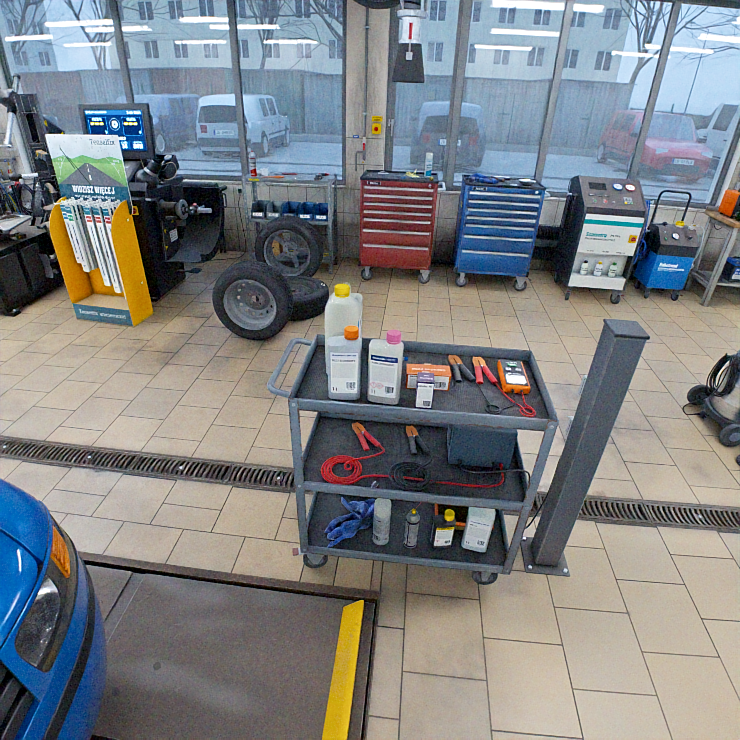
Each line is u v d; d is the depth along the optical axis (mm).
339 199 4850
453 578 1822
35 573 952
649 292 4374
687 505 2168
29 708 866
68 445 2413
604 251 4009
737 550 1945
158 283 3965
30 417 2601
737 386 2494
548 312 4051
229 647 1556
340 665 1498
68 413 2645
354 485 1587
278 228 4109
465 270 4361
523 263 4263
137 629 1593
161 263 3984
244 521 2034
